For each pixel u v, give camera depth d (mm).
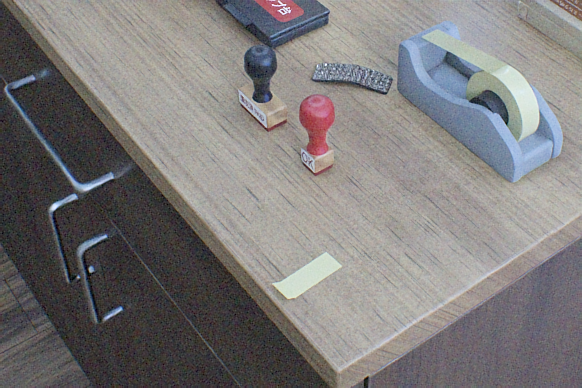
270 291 748
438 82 898
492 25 999
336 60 957
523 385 922
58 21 1007
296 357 772
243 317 839
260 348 835
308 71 945
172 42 980
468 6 1024
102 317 1195
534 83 931
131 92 923
